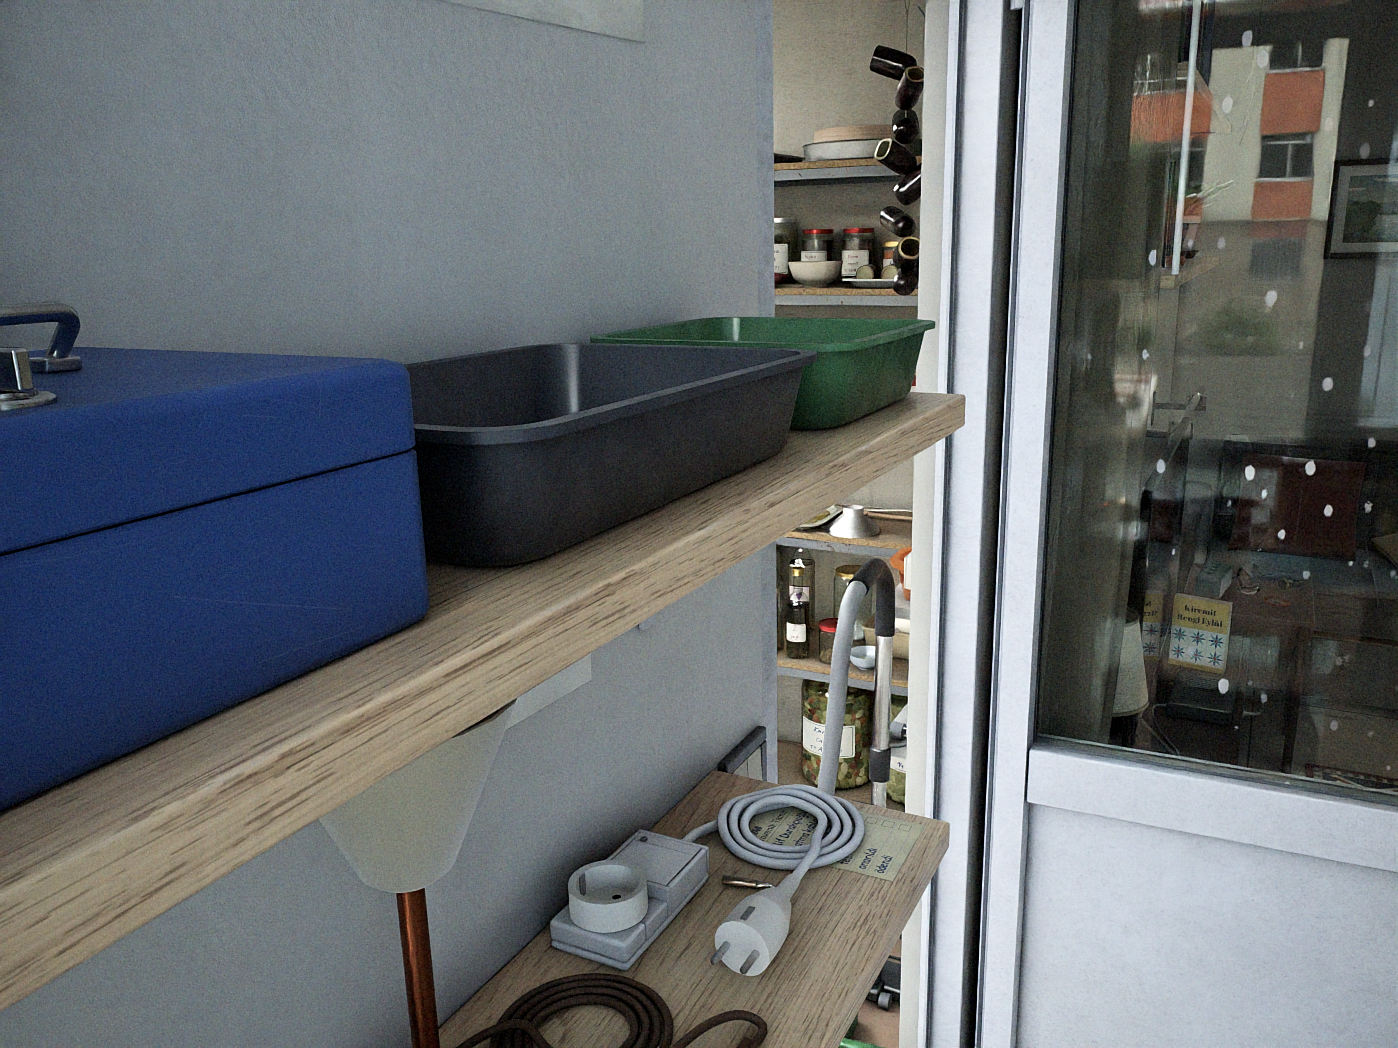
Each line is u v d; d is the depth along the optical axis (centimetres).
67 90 38.2
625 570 36.1
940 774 182.5
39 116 37.4
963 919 186.8
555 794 70.0
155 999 44.9
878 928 69.2
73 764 22.2
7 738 20.9
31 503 20.9
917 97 177.7
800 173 265.6
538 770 68.0
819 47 292.0
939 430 68.5
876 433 59.8
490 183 58.6
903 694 285.0
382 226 52.0
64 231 38.5
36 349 38.1
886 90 286.5
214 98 43.3
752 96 85.4
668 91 74.1
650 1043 59.0
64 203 38.4
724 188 82.7
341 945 54.1
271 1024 50.6
